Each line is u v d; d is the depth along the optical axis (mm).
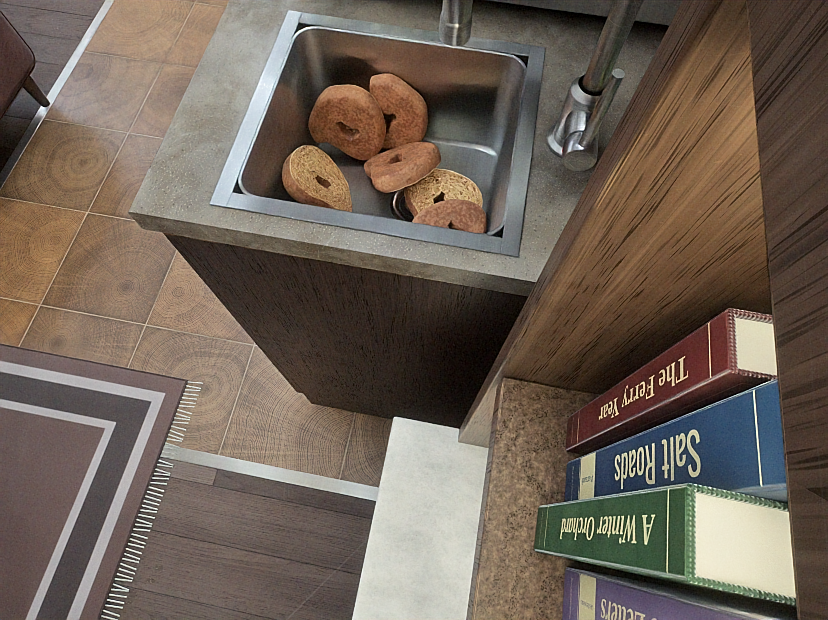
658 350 298
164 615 1185
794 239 80
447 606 645
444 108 733
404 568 661
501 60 647
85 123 1733
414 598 648
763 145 93
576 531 269
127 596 1199
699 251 202
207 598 1199
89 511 1263
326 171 713
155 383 1387
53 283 1505
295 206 548
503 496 365
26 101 1768
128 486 1286
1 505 1266
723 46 124
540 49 640
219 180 560
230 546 1241
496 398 411
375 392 1108
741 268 207
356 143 741
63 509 1264
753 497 167
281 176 677
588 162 514
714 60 128
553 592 342
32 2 1954
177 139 584
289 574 1219
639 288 237
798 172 81
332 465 1315
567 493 359
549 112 604
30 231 1571
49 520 1254
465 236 536
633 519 203
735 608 189
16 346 1425
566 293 255
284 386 1393
